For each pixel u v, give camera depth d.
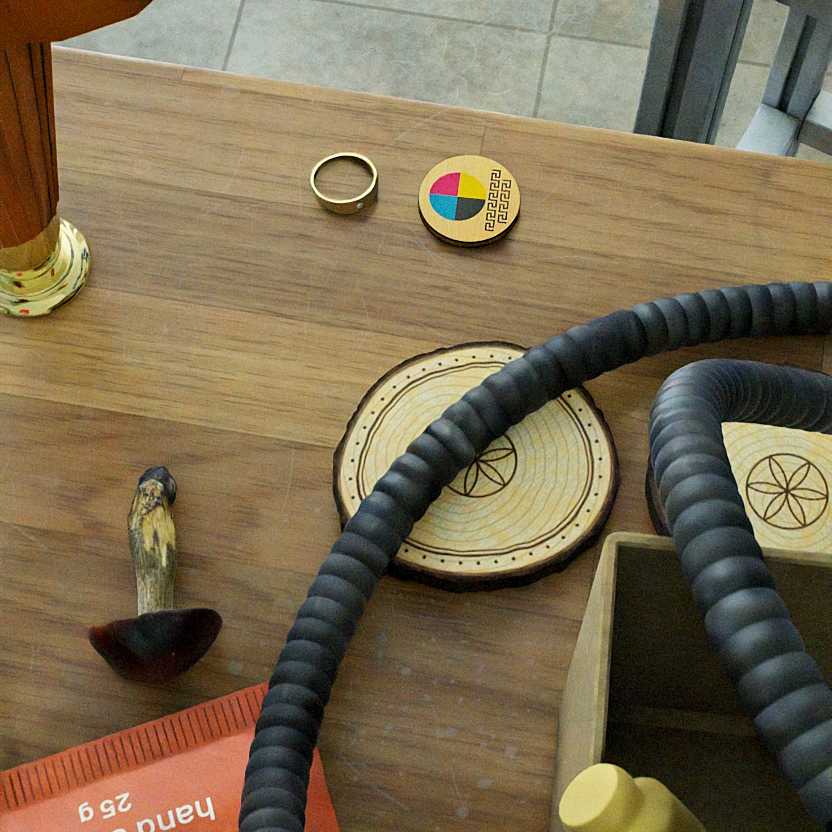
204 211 0.540
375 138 0.552
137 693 0.475
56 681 0.476
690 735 0.466
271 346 0.520
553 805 0.452
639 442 0.507
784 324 0.509
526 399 0.486
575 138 0.552
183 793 0.452
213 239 0.536
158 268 0.531
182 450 0.505
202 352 0.519
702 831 0.320
